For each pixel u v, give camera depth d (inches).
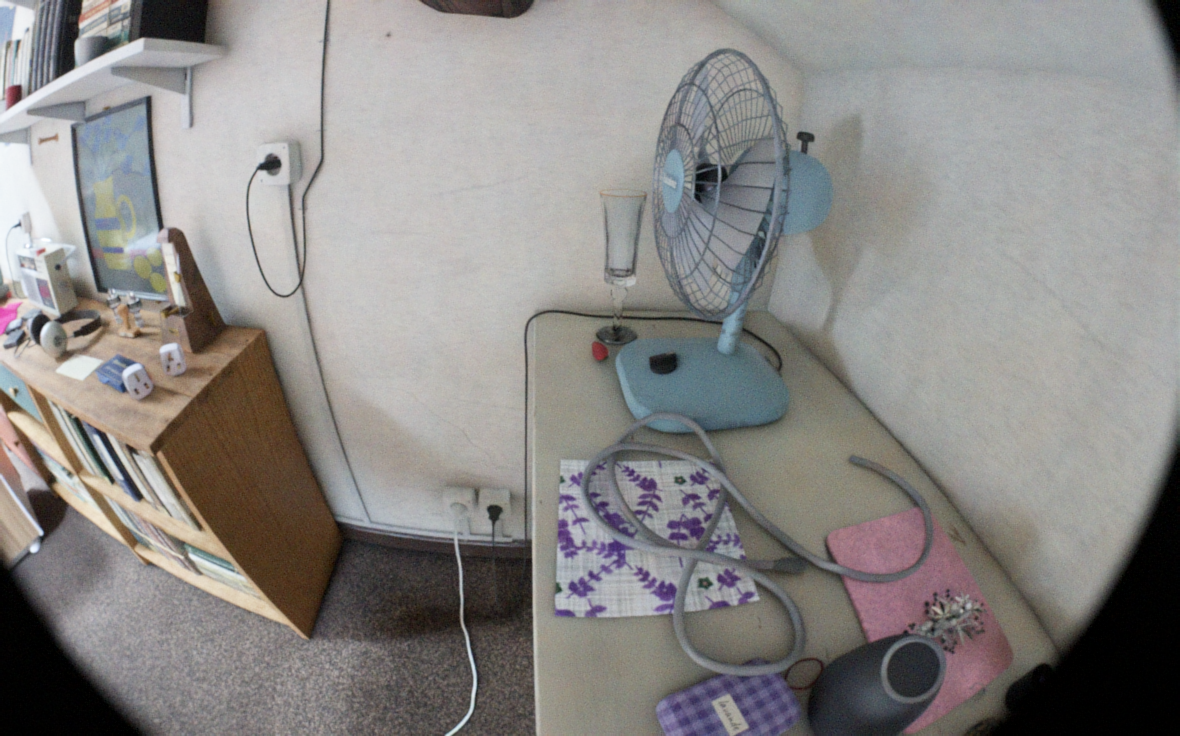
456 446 32.39
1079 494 4.43
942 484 11.45
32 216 21.55
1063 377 6.70
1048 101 7.26
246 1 19.99
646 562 10.69
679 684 6.63
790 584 9.27
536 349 23.22
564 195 26.19
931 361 13.84
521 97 24.07
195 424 18.01
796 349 23.84
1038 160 8.22
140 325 23.30
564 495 13.42
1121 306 4.50
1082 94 5.57
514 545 37.17
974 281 11.77
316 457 32.59
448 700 20.96
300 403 30.43
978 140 11.23
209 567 21.87
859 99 19.03
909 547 9.12
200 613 20.10
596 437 16.64
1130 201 4.12
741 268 17.54
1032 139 8.38
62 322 18.93
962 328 12.23
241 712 12.20
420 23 22.10
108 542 20.40
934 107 13.57
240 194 24.46
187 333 21.83
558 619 8.80
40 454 18.65
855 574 8.63
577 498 13.31
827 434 16.15
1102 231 5.45
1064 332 6.98
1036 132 8.13
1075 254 6.70
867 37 15.23
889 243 17.34
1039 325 8.21
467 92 23.75
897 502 11.47
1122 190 4.44
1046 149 7.76
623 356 21.02
